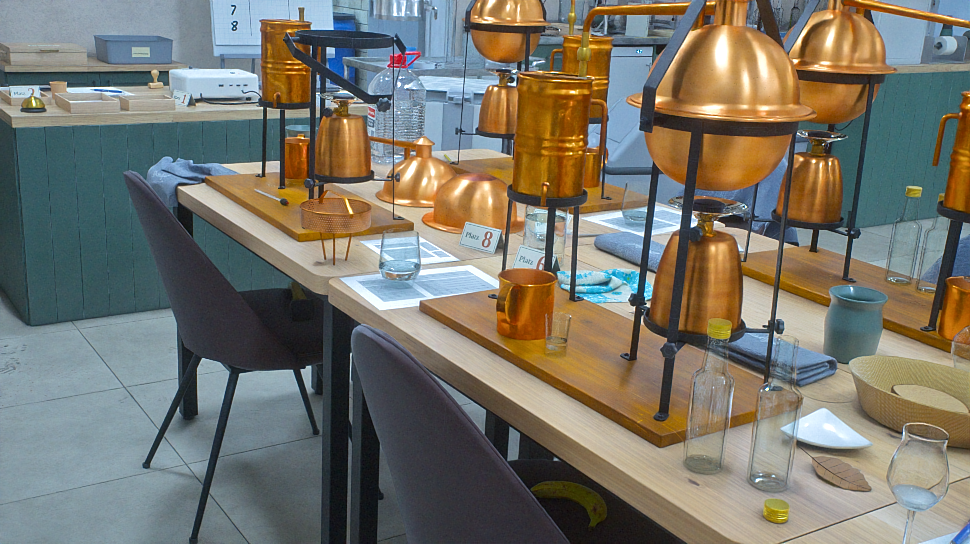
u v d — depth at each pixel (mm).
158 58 5697
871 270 2307
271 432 3151
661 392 1506
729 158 1420
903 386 1619
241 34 5727
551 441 1513
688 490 1343
